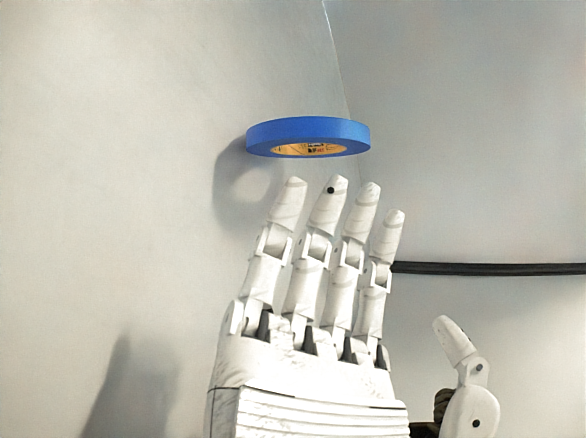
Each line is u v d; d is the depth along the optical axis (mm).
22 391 84
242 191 298
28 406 83
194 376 225
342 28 549
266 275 112
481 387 85
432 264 819
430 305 726
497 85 474
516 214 617
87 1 114
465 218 698
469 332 606
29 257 107
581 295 507
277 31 350
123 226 172
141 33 164
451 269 777
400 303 767
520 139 512
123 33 150
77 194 139
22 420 75
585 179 456
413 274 846
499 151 556
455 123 574
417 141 642
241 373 77
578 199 493
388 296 803
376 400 87
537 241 622
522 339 515
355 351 112
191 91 223
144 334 182
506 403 404
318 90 489
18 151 98
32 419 82
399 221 147
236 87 280
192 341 228
